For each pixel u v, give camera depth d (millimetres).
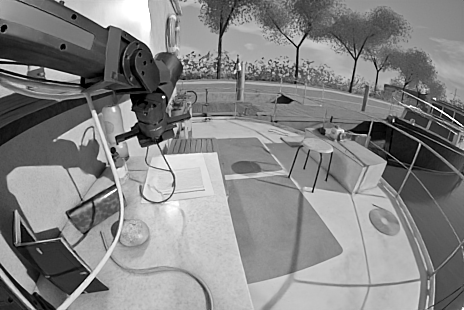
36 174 216
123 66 149
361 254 877
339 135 1942
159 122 275
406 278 553
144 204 413
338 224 1183
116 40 130
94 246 262
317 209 1370
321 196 1533
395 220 1075
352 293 632
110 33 120
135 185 483
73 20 75
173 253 292
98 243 273
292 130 3348
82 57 100
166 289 220
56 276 122
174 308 190
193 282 240
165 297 206
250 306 203
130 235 284
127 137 304
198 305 201
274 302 684
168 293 214
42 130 241
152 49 1146
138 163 607
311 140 1703
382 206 1295
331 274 794
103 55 122
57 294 127
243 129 3345
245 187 1677
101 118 538
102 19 417
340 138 1935
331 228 1154
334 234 1095
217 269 269
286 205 1437
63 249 126
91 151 470
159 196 447
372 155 1603
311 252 976
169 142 1866
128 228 294
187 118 363
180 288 226
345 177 1633
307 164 2128
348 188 1579
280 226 1218
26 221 158
